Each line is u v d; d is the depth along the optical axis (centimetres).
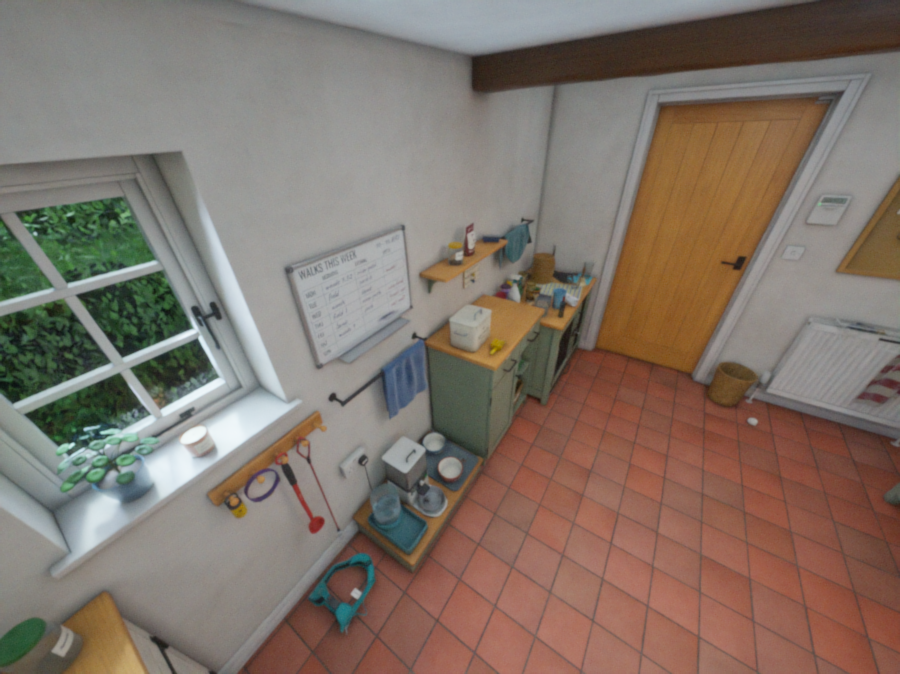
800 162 194.0
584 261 285.9
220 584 121.3
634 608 152.4
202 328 110.0
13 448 80.9
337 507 167.5
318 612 155.9
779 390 239.1
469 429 207.7
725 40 108.8
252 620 140.5
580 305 263.5
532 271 279.6
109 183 82.6
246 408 121.3
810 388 228.0
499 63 147.9
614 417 249.9
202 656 124.0
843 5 94.0
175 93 72.8
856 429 231.8
